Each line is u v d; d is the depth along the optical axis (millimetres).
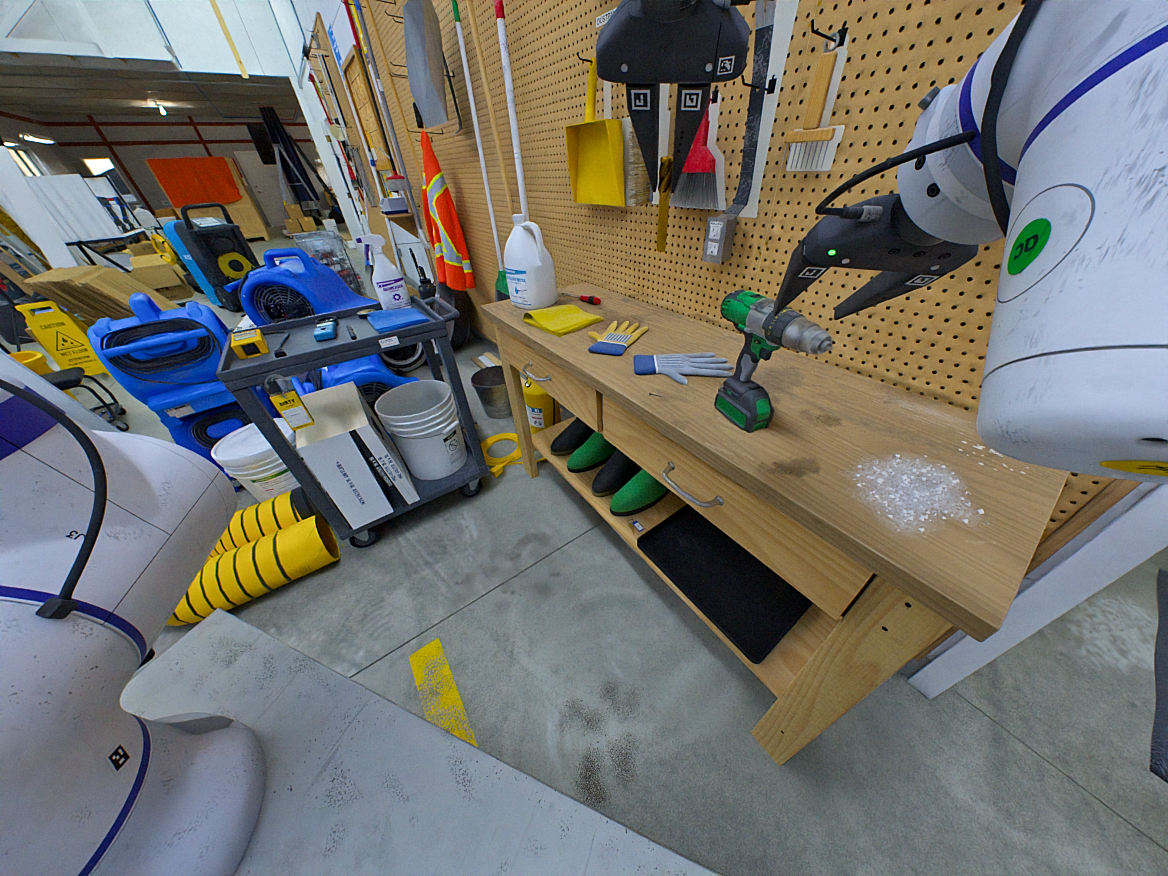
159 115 10048
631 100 353
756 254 934
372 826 305
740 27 292
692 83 324
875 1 602
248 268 4349
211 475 367
